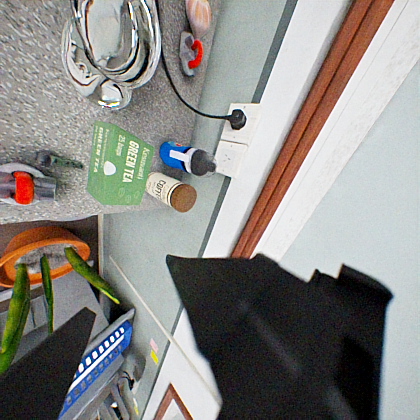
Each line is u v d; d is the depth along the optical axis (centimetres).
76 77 10.1
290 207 25.9
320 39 20.4
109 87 12.2
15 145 13.6
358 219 22.6
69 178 18.1
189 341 52.2
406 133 18.8
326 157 22.0
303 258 28.0
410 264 20.2
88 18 13.3
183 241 45.5
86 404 61.1
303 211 26.0
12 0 10.9
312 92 20.4
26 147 14.2
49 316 43.4
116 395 70.9
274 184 25.4
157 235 54.3
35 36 12.2
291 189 25.4
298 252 28.4
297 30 21.7
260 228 28.1
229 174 29.2
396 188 19.9
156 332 68.0
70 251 66.4
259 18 24.3
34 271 61.2
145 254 62.6
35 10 11.8
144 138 24.6
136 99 20.9
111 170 16.8
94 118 17.7
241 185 30.8
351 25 17.5
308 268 27.7
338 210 23.8
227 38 27.9
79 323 5.8
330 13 19.5
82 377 60.9
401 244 20.4
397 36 16.9
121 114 20.1
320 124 20.9
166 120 27.0
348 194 22.8
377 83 19.0
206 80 31.9
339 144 21.9
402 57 17.6
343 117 20.3
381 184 20.7
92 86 11.3
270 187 25.7
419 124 18.1
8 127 12.9
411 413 22.6
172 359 62.4
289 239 28.1
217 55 29.6
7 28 11.1
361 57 17.8
